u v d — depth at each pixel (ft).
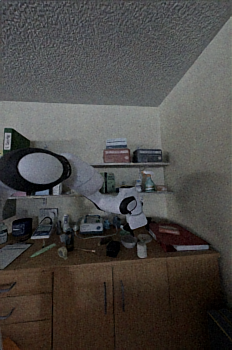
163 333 1.817
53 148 3.530
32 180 0.582
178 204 3.089
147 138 3.835
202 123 2.323
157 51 2.258
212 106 2.113
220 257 2.037
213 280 1.974
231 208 1.848
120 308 1.800
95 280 1.810
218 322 1.512
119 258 1.888
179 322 1.857
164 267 1.922
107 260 1.846
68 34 1.971
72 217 3.374
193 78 2.512
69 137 3.609
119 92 3.287
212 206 2.159
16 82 2.894
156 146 3.833
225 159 1.918
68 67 2.540
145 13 1.740
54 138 3.564
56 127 3.605
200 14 1.762
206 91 2.221
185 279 1.935
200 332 1.870
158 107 3.980
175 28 1.919
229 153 1.857
